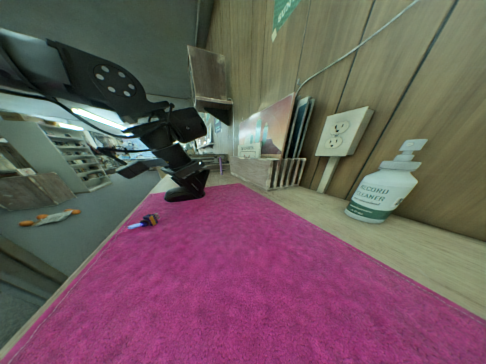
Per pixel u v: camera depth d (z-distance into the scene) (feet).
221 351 0.230
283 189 1.237
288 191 1.174
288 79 1.203
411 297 0.310
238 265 0.404
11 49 0.346
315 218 0.698
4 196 5.098
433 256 0.440
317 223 0.650
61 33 2.895
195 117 0.713
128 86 0.487
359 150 0.823
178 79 4.771
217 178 1.795
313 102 0.971
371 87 0.713
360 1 0.682
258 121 1.299
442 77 0.521
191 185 0.862
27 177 5.086
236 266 0.401
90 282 0.356
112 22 2.666
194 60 2.025
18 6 2.357
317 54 0.929
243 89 2.009
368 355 0.224
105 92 0.458
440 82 0.527
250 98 1.879
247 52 1.704
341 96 0.855
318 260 0.419
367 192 0.605
